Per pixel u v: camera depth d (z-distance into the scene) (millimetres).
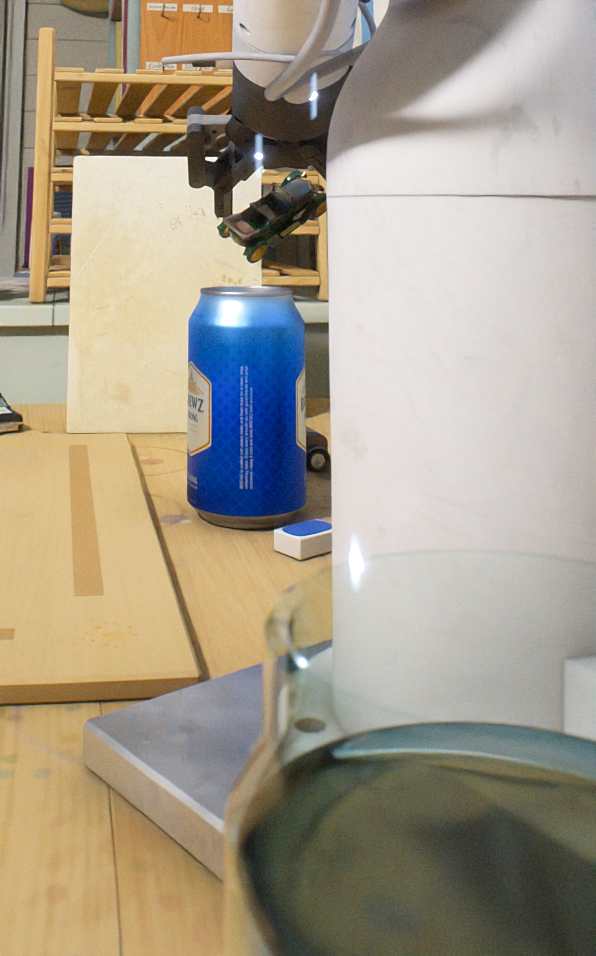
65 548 452
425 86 257
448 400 240
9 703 316
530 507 230
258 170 770
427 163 250
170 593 398
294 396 522
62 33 2907
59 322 902
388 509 246
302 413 528
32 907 220
